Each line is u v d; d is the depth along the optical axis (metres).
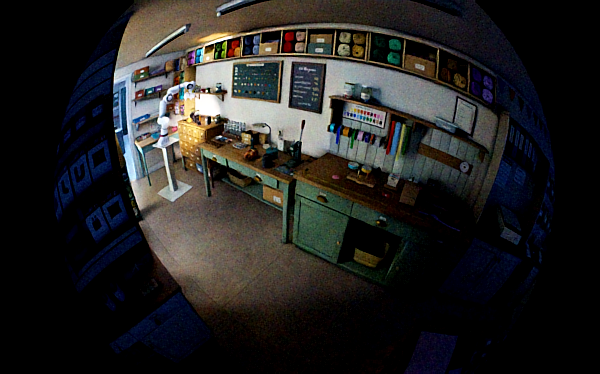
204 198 2.930
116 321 0.451
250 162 2.197
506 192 1.254
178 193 2.937
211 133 2.774
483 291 1.316
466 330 0.567
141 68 2.162
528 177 0.973
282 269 2.066
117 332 0.382
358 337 1.428
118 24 0.235
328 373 1.115
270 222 2.657
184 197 2.892
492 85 0.888
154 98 2.890
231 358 1.147
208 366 1.004
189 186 3.128
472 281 1.396
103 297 0.477
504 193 1.276
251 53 2.048
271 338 1.395
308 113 2.237
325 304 1.743
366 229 2.391
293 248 2.327
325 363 1.207
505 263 1.086
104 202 0.573
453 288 1.560
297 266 2.117
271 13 1.352
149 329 0.650
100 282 0.589
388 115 1.781
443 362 0.449
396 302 1.731
